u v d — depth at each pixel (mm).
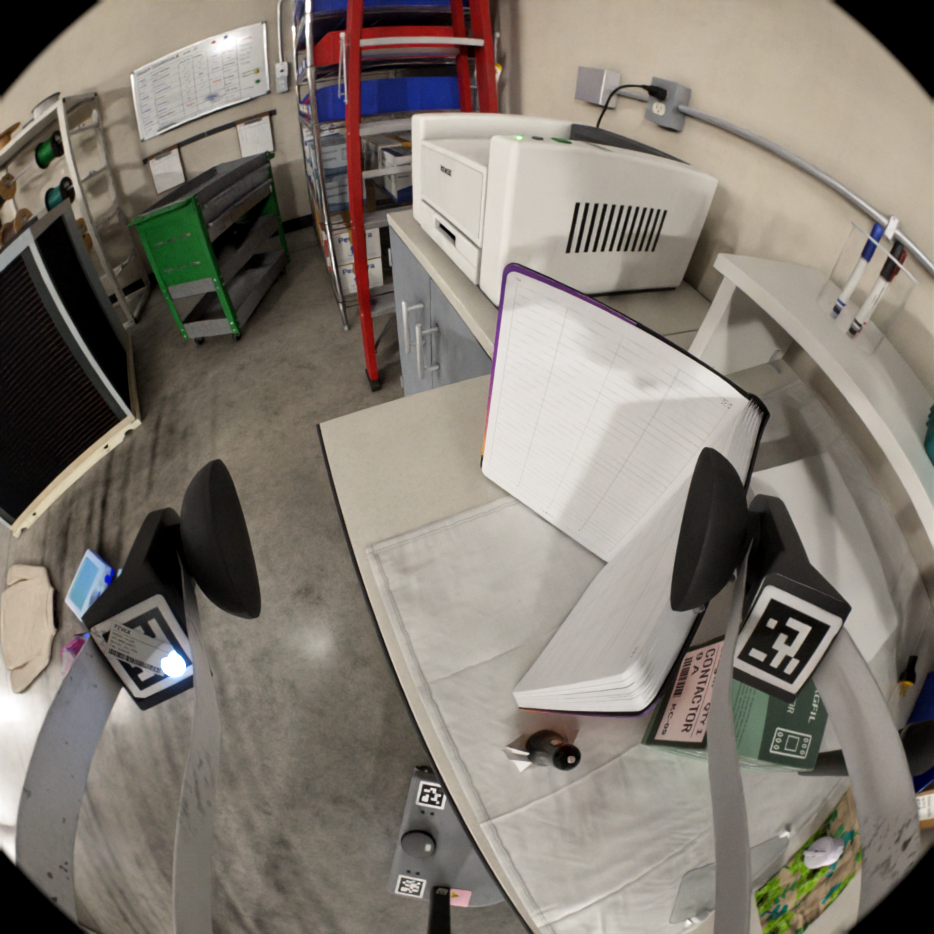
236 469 1218
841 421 447
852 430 428
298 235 2271
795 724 156
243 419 1339
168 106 1047
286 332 1626
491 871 181
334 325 1650
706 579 67
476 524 341
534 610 301
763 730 159
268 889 494
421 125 498
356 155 810
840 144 208
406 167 989
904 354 284
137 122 994
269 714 814
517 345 230
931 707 142
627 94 506
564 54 576
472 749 239
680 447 195
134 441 1266
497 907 536
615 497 261
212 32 736
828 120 195
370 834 658
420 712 255
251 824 618
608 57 485
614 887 162
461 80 797
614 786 219
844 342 250
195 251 1138
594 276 530
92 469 1177
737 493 68
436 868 518
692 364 159
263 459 1245
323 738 798
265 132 1589
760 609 52
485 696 263
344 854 613
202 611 945
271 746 765
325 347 1564
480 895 476
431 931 305
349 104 683
